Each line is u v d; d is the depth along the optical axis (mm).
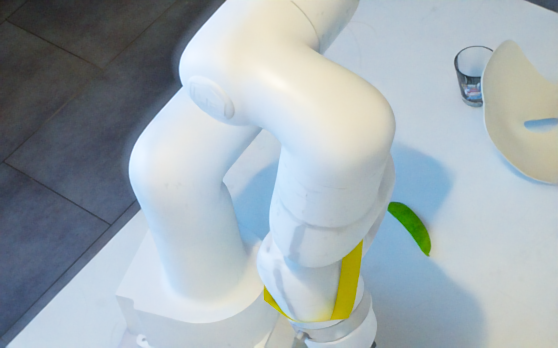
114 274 1331
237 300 1185
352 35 1518
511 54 1382
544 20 1493
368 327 1130
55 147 2483
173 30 2657
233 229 1140
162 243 1125
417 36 1502
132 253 1346
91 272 1337
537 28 1486
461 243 1300
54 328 1297
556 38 1471
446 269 1282
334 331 1083
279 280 1046
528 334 1221
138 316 1204
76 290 1324
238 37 869
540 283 1257
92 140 2482
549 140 1363
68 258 2300
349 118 851
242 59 863
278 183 944
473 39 1487
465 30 1499
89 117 2524
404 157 1384
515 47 1384
